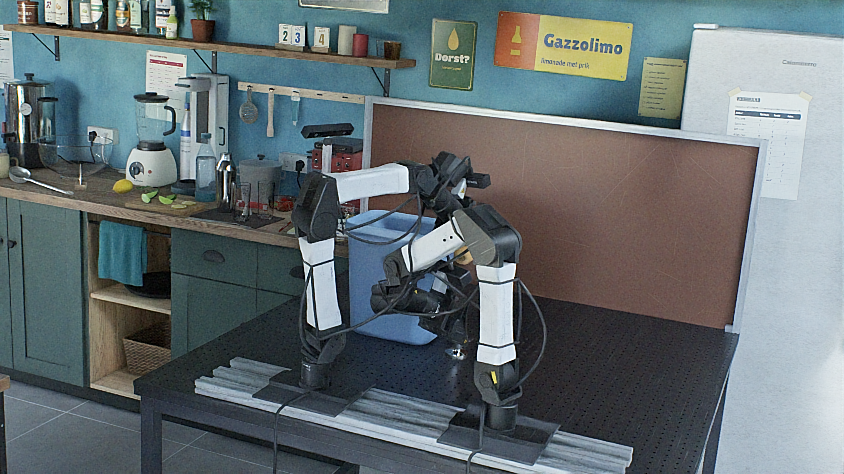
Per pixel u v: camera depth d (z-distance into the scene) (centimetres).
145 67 431.9
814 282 280.8
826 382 285.1
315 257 200.5
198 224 364.3
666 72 346.7
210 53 417.6
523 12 362.2
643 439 205.8
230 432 391.7
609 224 286.2
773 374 290.5
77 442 380.2
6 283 412.7
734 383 295.5
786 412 291.3
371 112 307.6
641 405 223.1
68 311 402.5
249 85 408.8
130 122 441.0
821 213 276.3
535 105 367.6
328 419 202.4
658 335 270.8
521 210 295.8
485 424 195.3
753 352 291.4
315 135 273.5
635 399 226.2
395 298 199.3
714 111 281.8
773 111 275.6
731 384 295.9
